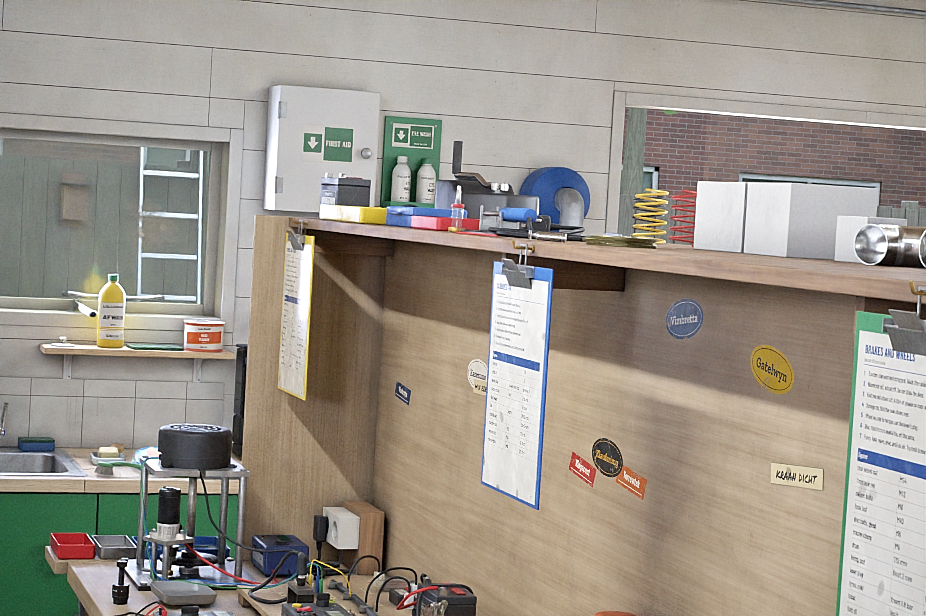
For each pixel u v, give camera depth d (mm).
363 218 3523
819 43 6269
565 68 5990
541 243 2623
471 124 5903
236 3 5644
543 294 2563
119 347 5517
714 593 2556
